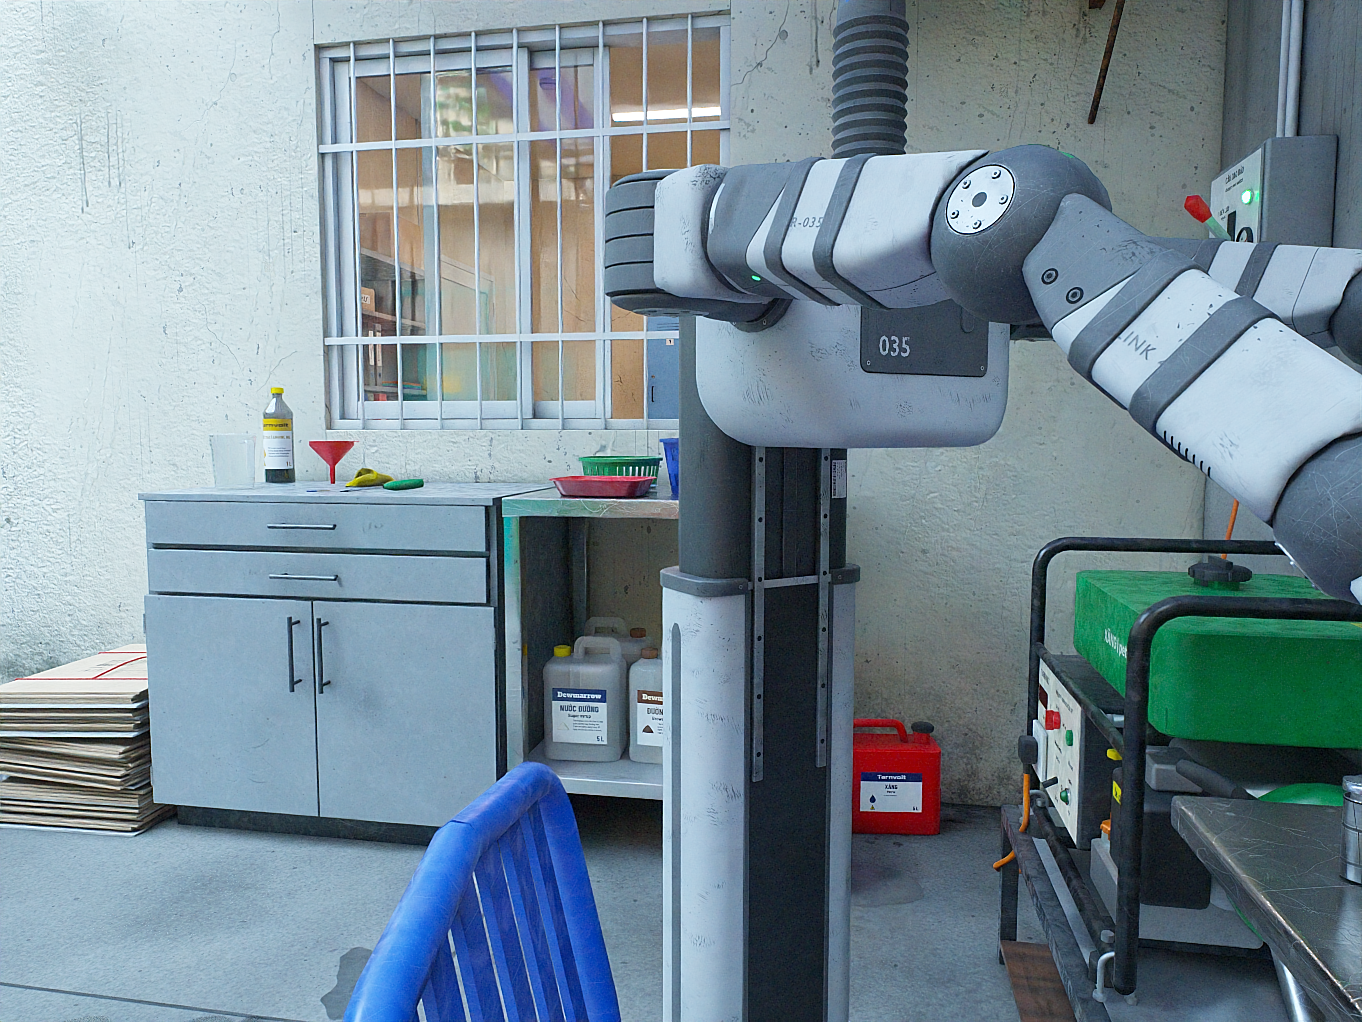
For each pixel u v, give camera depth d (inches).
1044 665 63.82
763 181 23.93
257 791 88.89
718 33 100.02
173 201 110.50
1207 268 31.26
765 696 37.79
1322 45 70.22
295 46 106.11
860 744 92.60
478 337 105.16
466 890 18.31
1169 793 45.84
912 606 98.44
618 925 74.84
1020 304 18.90
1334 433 13.64
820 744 39.20
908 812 91.31
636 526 103.27
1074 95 91.57
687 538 37.90
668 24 99.16
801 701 38.73
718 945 37.66
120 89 110.59
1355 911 23.01
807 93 96.19
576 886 25.15
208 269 110.38
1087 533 94.63
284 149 107.37
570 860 25.06
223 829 92.83
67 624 117.99
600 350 105.88
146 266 111.84
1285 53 74.63
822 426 29.53
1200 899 44.38
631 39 101.56
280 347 109.47
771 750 38.14
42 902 78.46
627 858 86.56
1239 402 14.61
